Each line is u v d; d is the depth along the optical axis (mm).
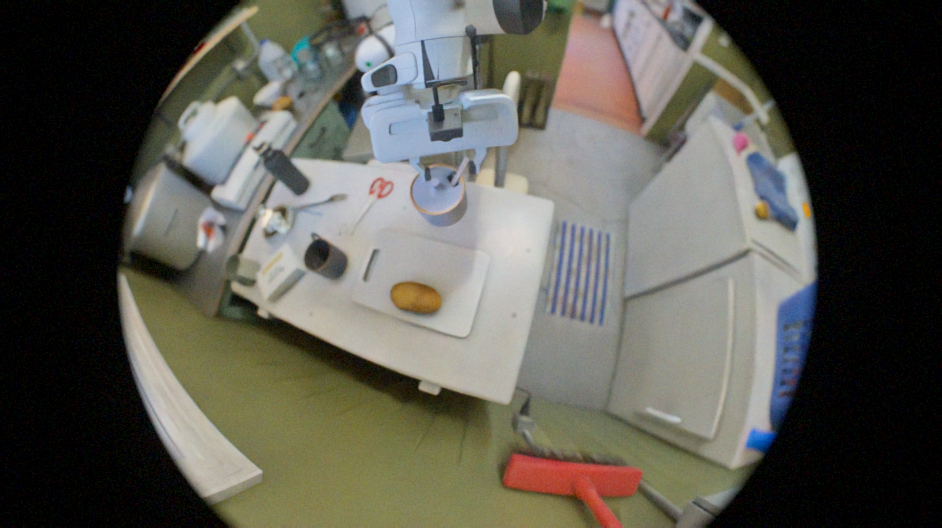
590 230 1482
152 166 347
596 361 1259
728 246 572
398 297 488
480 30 232
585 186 1586
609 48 2254
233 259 537
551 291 1385
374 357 520
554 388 1234
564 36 1189
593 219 1510
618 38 2332
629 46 1825
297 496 165
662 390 744
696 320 678
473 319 522
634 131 1747
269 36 667
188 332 359
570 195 1568
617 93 1917
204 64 438
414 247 574
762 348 380
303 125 726
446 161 912
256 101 734
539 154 1680
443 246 570
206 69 463
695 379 592
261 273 545
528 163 1658
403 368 511
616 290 1368
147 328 232
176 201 441
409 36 180
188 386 211
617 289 1369
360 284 554
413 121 272
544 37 1247
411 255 568
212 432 158
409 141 290
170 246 453
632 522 210
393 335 533
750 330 432
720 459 352
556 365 1270
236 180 554
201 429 151
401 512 210
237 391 298
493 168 1657
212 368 308
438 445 437
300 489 178
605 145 1697
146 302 301
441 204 366
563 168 1636
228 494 104
